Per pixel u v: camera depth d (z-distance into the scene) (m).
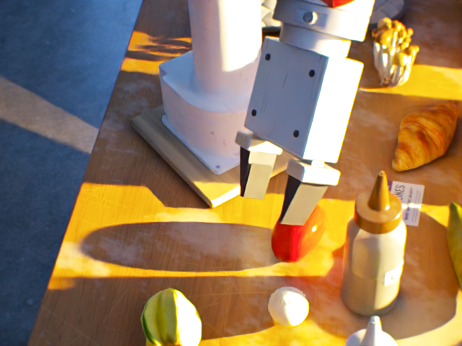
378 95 1.163
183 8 1.336
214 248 0.995
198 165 1.074
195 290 0.955
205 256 0.987
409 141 1.056
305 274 0.960
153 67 1.238
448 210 0.990
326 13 0.693
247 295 0.945
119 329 0.925
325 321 0.915
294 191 0.718
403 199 1.028
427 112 1.068
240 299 0.942
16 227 2.286
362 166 1.071
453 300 0.923
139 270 0.980
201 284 0.960
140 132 1.133
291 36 0.716
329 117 0.704
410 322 0.907
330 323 0.913
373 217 0.824
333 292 0.940
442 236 0.985
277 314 0.876
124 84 1.215
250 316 0.925
